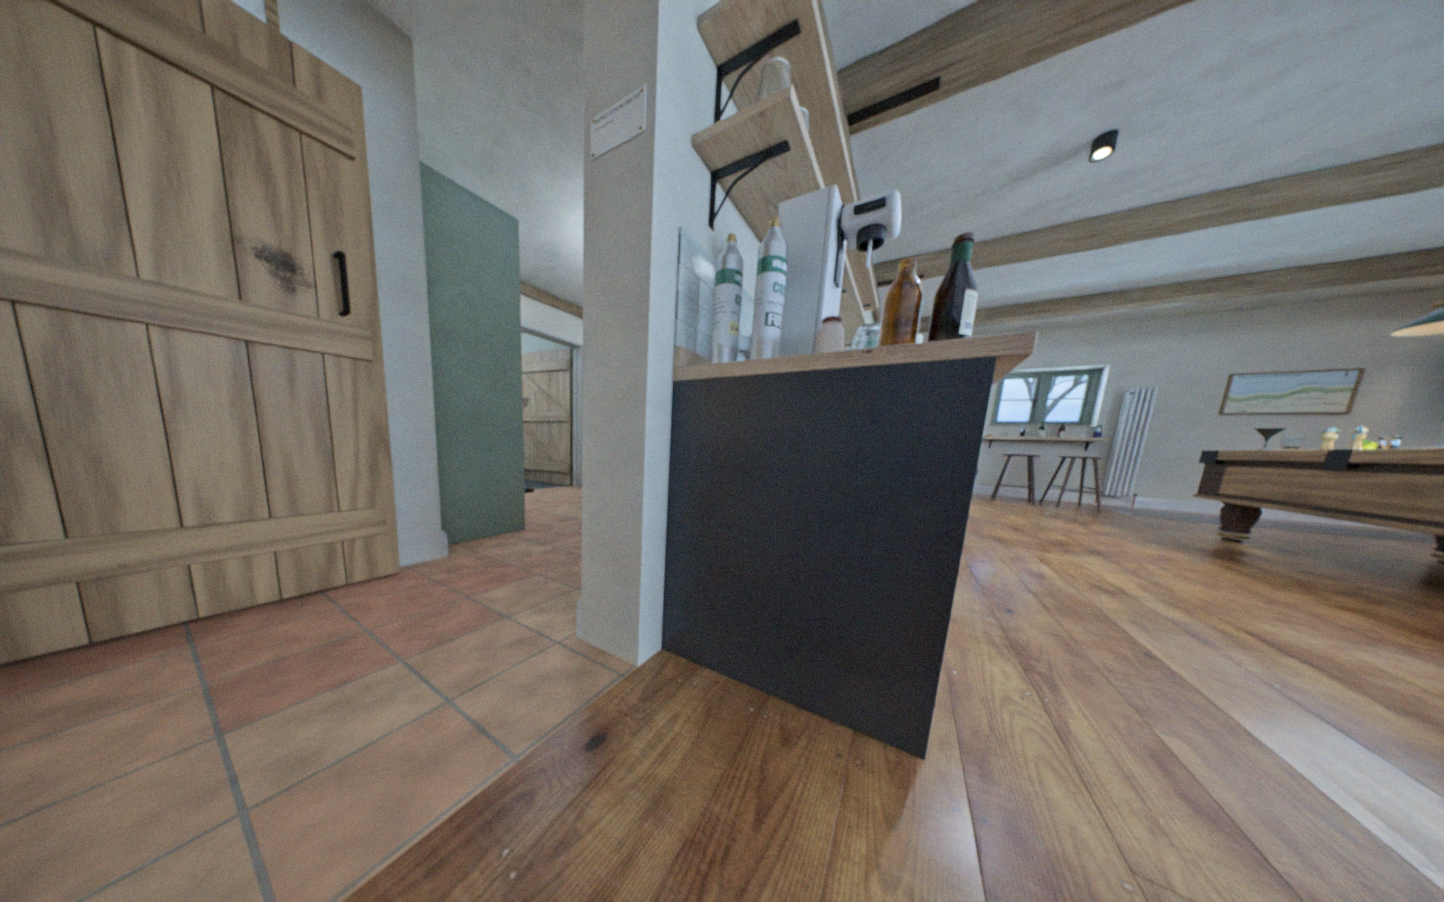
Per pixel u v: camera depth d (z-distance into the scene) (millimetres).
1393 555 2053
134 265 749
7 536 677
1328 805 512
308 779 493
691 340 773
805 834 447
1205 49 1252
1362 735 650
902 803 491
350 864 398
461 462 1574
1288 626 1085
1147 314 3519
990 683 758
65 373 703
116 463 760
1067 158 1728
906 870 413
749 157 719
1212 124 1527
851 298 1372
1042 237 2249
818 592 624
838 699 625
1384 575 1653
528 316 2972
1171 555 1864
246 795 468
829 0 1156
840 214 699
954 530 510
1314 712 706
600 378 740
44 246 672
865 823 463
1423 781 558
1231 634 1019
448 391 1495
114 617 780
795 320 714
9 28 625
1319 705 728
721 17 651
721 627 741
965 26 1154
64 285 682
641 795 489
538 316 3048
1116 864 427
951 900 386
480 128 1460
